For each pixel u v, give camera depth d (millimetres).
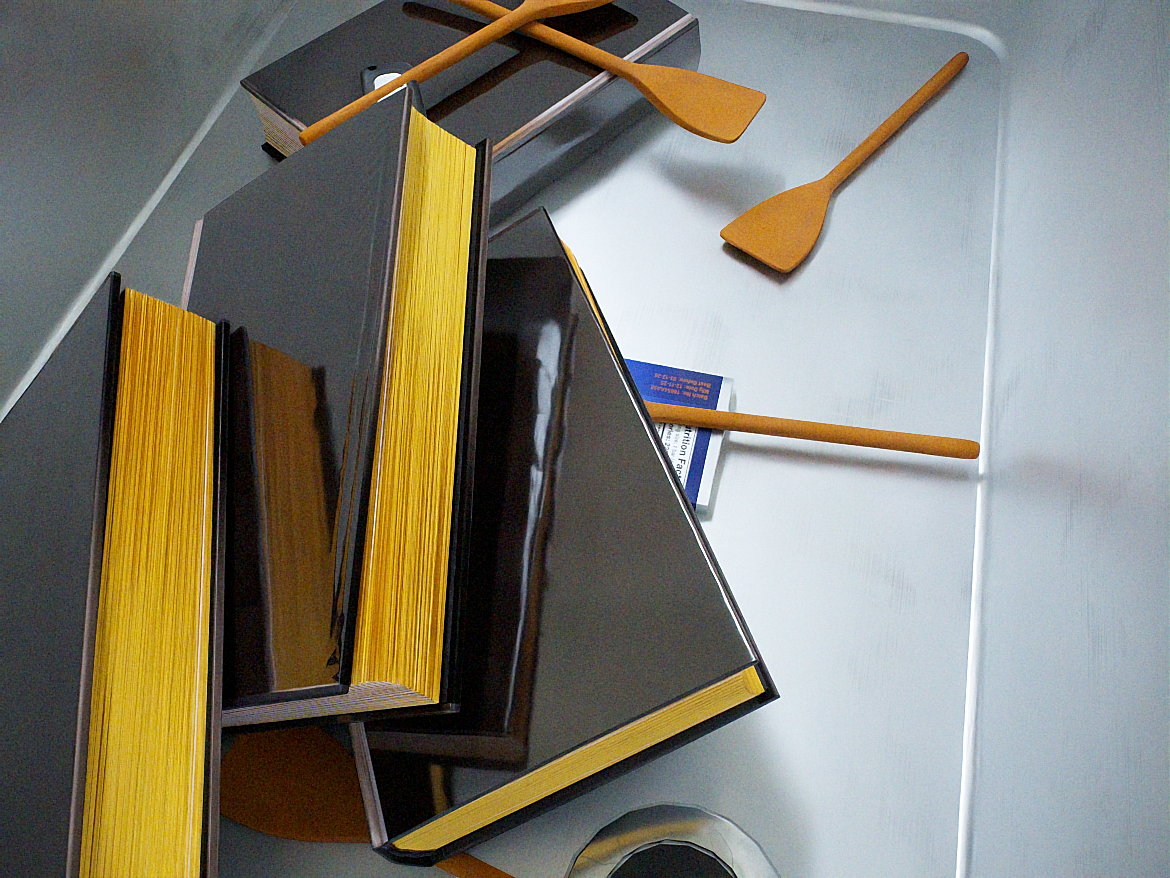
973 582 493
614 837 426
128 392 392
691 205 636
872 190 643
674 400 542
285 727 415
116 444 376
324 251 419
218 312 462
